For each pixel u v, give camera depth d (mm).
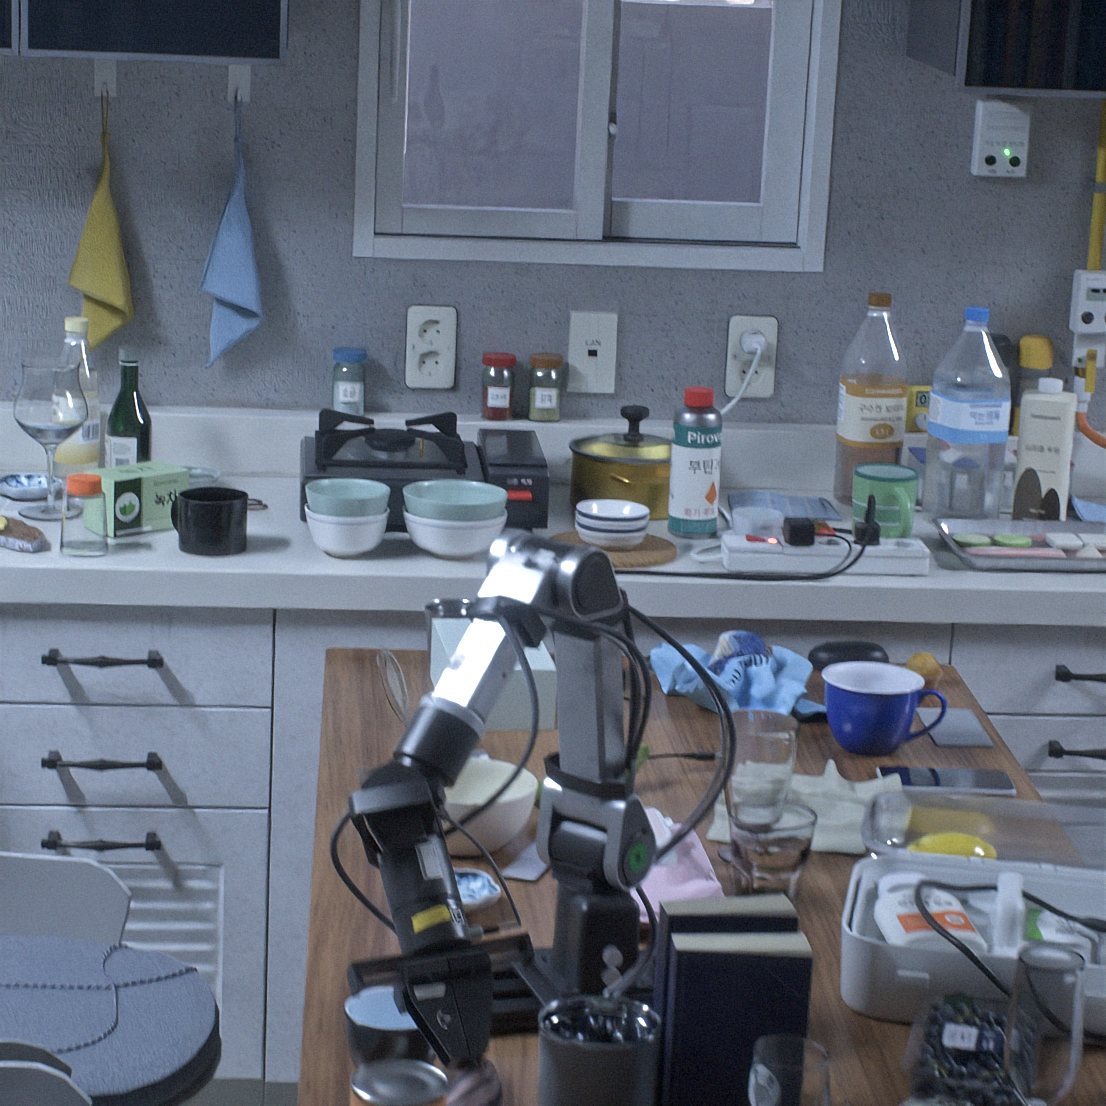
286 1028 3885
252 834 3810
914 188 4251
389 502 3907
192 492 3803
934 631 3820
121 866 3808
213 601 3704
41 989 3192
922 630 3819
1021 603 3800
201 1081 3089
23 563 3680
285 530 3910
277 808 3804
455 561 3791
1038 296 4309
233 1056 3888
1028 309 4313
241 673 3753
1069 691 3858
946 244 4277
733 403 4265
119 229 4147
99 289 4111
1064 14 3864
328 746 3306
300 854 3823
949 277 4290
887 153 4235
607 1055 2328
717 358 4291
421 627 3758
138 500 3835
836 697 3344
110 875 3359
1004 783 3261
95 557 3725
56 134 4124
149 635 3729
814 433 4270
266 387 4243
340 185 4177
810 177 4230
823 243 4256
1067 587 3809
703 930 2369
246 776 3789
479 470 3988
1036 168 4259
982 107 4199
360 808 2304
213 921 3841
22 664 3724
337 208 4185
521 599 2403
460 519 3750
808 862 3009
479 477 3947
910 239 4270
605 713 2520
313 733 3782
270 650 3748
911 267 4281
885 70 4203
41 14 3749
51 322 4192
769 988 2297
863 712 3327
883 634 3815
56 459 4095
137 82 4115
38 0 3744
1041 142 4250
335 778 3199
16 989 3189
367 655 3667
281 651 3750
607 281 4247
